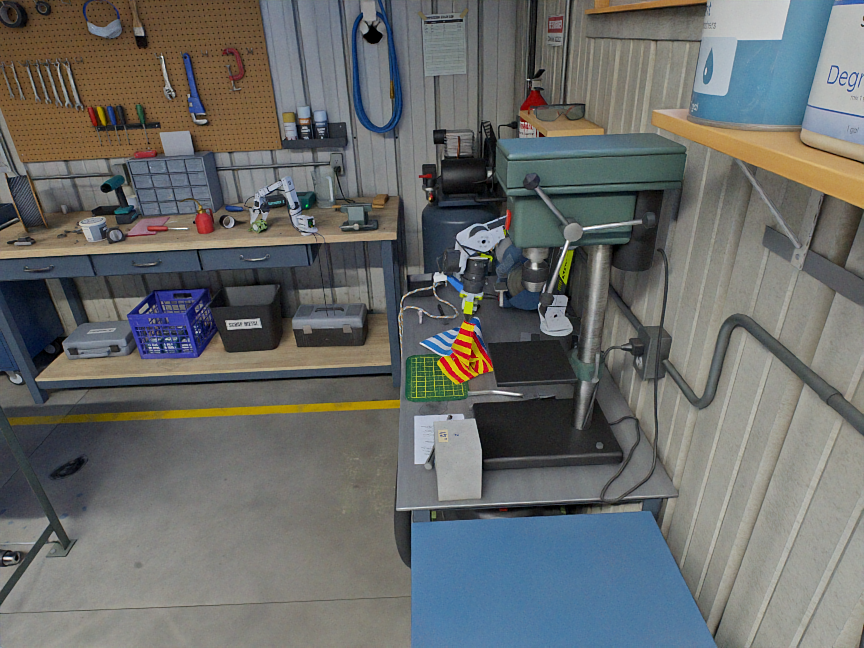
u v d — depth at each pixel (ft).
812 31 1.689
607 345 5.195
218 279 11.064
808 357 2.504
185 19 8.767
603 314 3.765
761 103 1.825
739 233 3.002
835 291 2.337
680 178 3.145
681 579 3.018
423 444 4.320
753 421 2.896
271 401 9.697
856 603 2.213
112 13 8.697
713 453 3.328
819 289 2.359
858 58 1.385
